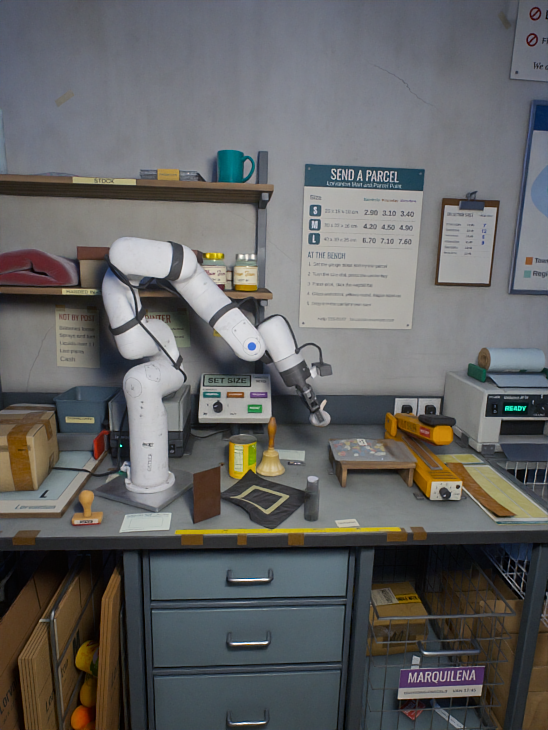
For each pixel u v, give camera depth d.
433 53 1.538
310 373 1.201
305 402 1.191
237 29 1.484
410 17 1.511
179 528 1.022
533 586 1.124
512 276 1.697
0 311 1.612
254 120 1.543
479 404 1.472
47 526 1.014
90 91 1.492
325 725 1.204
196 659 1.136
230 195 1.411
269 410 1.468
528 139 1.603
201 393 1.492
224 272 1.307
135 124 1.521
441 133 1.591
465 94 1.571
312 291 1.667
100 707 1.081
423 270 1.683
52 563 1.490
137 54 1.480
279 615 1.127
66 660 1.278
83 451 1.394
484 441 1.476
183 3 1.459
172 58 1.489
